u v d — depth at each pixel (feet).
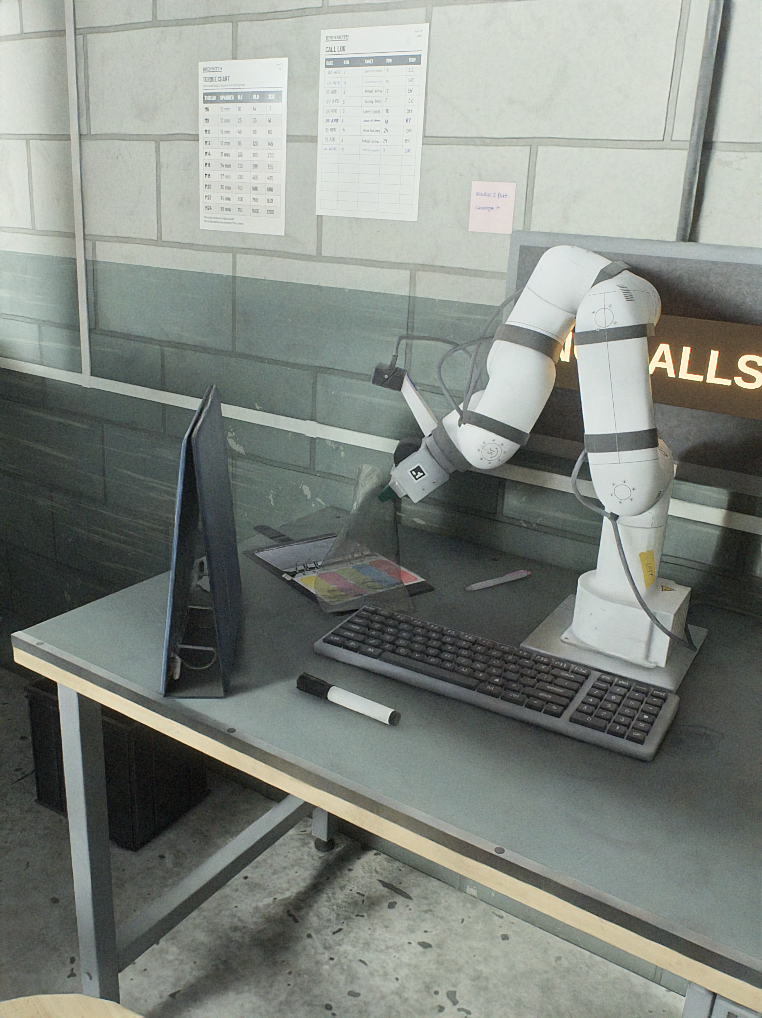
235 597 3.917
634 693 3.444
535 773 3.047
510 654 3.713
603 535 3.842
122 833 6.034
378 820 2.876
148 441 6.407
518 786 2.972
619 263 3.590
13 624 7.951
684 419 3.992
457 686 3.491
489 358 3.813
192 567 4.116
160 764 6.069
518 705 3.380
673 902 2.496
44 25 5.967
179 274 5.855
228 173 5.434
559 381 4.265
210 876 5.031
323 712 3.340
